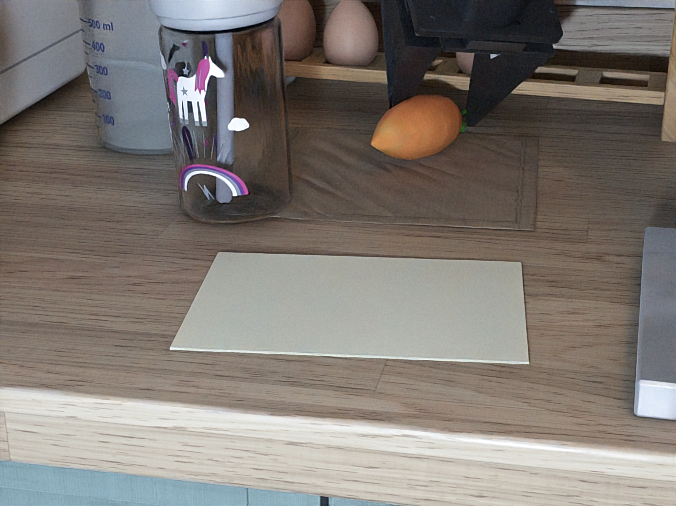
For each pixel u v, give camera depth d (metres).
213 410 0.548
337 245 0.721
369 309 0.638
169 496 0.617
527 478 0.527
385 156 0.869
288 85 1.051
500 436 0.525
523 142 0.897
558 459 0.520
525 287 0.664
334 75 0.950
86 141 0.910
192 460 0.559
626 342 0.604
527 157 0.865
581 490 0.524
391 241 0.726
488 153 0.874
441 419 0.537
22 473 0.630
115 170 0.848
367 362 0.586
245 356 0.593
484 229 0.742
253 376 0.575
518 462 0.525
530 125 0.938
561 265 0.691
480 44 0.805
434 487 0.538
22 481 0.632
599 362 0.585
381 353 0.592
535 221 0.754
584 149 0.883
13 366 0.586
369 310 0.636
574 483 0.523
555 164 0.853
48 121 0.957
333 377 0.573
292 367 0.582
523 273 0.682
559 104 0.990
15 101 0.933
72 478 0.625
